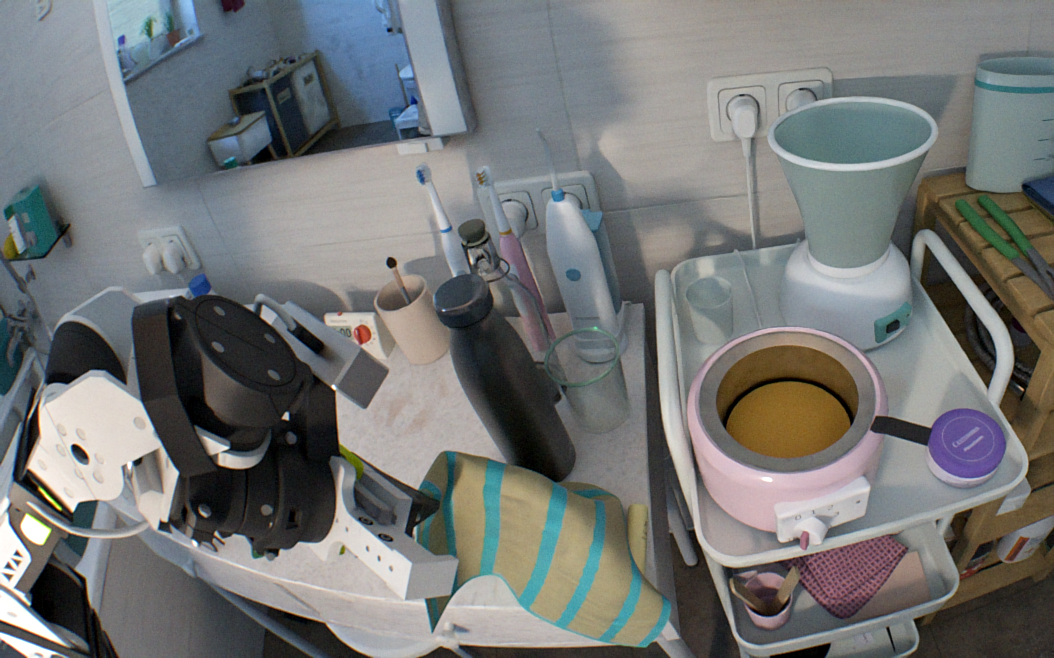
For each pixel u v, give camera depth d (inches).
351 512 7.53
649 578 14.84
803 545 13.59
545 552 13.05
